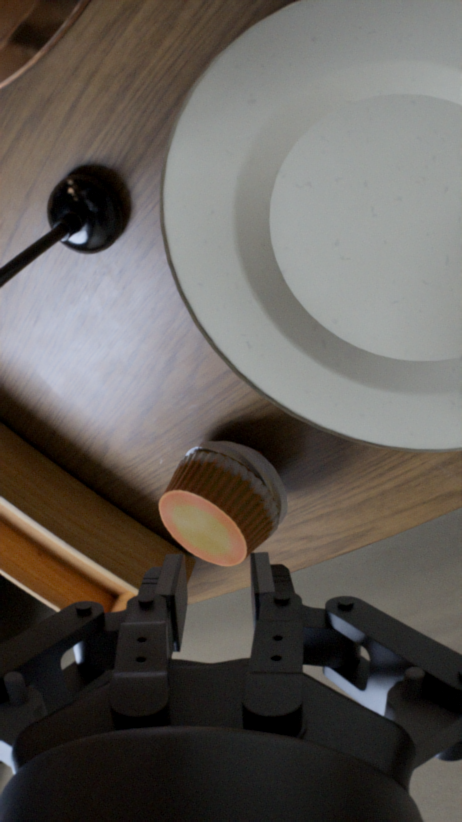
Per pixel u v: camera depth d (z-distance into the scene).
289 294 0.207
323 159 0.167
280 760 0.054
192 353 0.263
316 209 0.181
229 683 0.107
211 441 0.283
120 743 0.056
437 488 0.280
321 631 0.139
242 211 0.184
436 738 0.092
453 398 0.207
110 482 0.360
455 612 0.286
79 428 0.329
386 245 0.182
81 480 0.369
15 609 1.269
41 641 0.119
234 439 0.296
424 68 0.129
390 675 0.116
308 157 0.168
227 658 0.432
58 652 0.120
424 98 0.141
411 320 0.199
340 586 0.390
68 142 0.199
